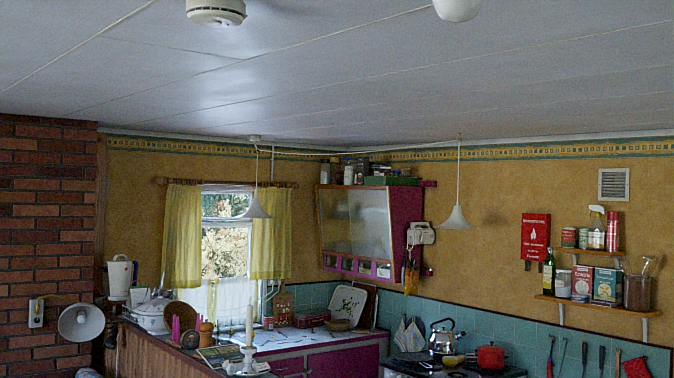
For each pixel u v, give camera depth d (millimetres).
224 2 1129
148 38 1507
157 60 1767
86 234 3494
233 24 1190
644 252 3129
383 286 4672
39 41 1565
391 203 4150
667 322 3028
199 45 1568
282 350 4016
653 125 2939
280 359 4034
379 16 1263
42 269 3362
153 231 4098
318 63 1751
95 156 3518
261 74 1945
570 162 3474
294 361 4078
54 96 2559
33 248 3328
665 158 3059
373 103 2508
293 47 1562
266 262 4526
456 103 2440
